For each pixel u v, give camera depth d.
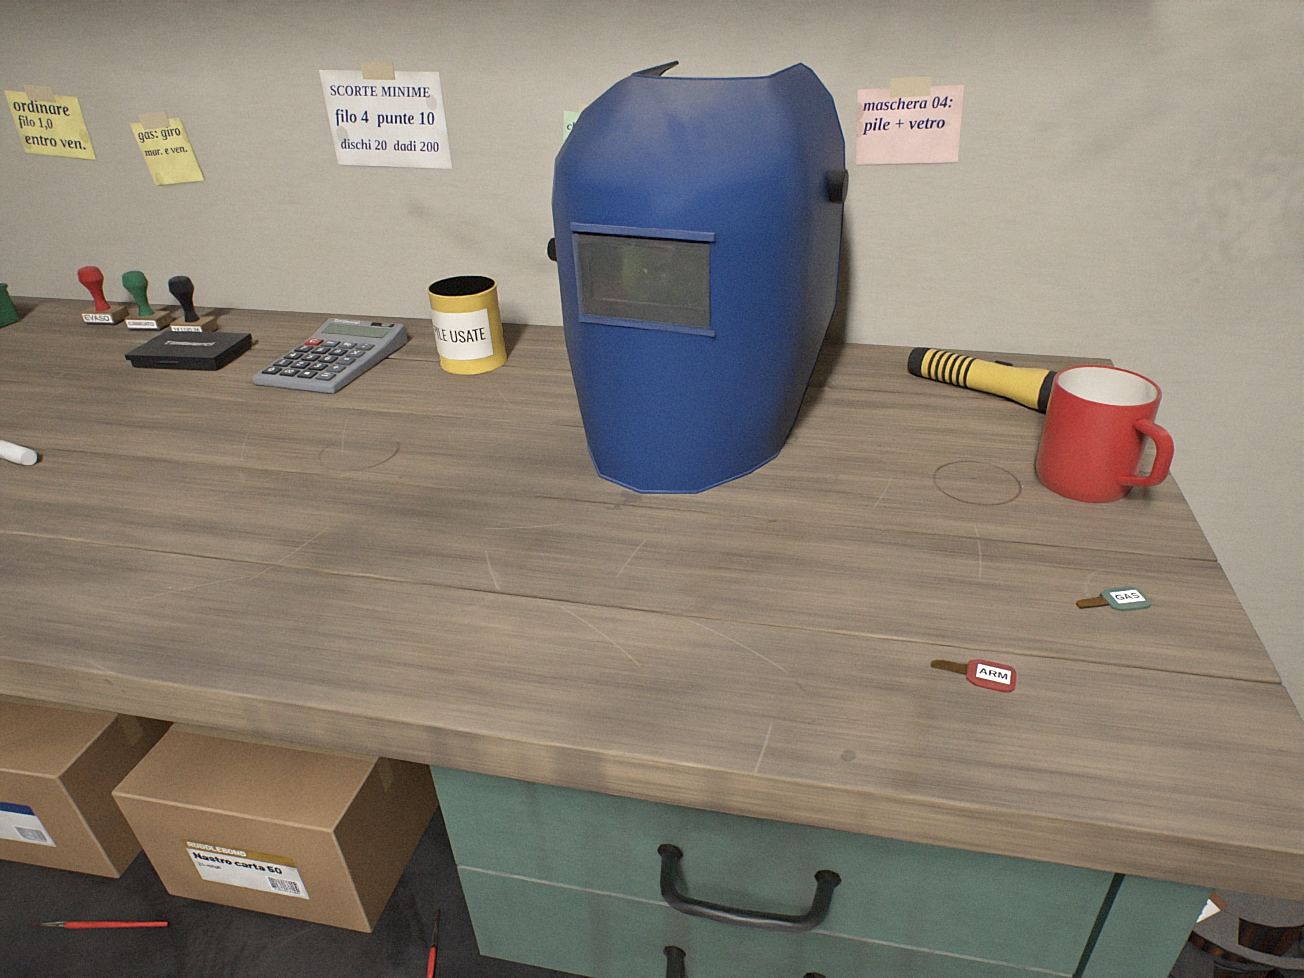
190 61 1.008
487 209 1.029
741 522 0.694
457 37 0.932
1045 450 0.716
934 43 0.843
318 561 0.660
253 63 0.994
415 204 1.045
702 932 0.652
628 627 0.588
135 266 1.176
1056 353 0.979
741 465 0.748
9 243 1.199
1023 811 0.454
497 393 0.913
